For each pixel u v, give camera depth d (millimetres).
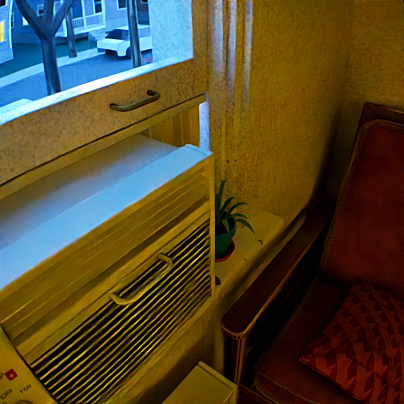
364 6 962
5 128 378
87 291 378
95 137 484
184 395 731
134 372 517
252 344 1238
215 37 586
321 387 827
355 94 1119
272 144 833
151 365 541
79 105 447
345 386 783
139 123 542
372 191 974
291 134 906
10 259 316
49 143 431
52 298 357
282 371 877
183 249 505
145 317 492
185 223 483
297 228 1237
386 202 957
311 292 1094
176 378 842
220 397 726
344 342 838
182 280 550
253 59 608
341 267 1082
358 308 928
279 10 657
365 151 967
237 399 1049
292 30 724
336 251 1083
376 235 992
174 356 791
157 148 504
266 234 801
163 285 506
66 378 400
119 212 374
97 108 471
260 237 792
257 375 905
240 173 735
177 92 586
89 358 427
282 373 873
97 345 427
